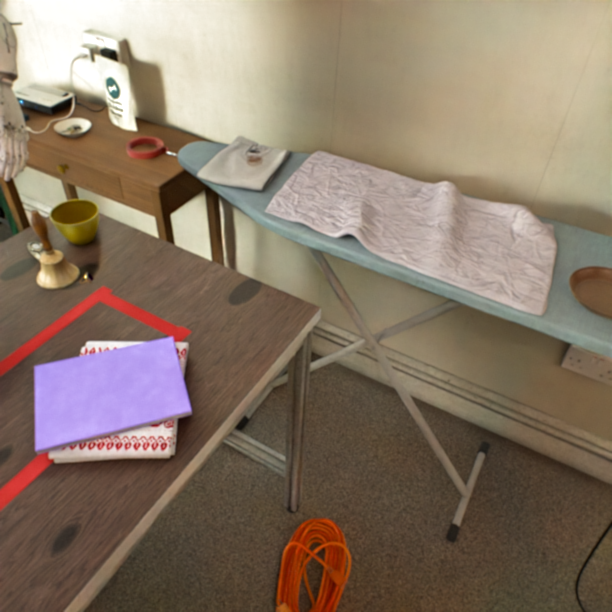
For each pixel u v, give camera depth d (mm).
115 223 1290
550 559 1574
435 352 1819
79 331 1035
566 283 1088
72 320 1055
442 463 1638
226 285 1145
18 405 909
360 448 1814
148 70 1722
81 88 1922
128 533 761
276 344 1028
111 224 1287
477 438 1859
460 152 1372
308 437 1838
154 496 801
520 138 1281
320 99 1480
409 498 1692
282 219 1217
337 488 1708
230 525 1611
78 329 1038
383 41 1307
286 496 1592
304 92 1492
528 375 1682
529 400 1740
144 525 789
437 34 1239
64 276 1120
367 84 1389
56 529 762
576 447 1731
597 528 1646
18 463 833
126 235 1258
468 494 1677
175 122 1794
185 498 1667
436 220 1216
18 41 1941
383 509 1663
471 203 1278
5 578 714
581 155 1238
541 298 1043
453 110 1320
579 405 1653
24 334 1024
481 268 1106
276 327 1060
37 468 828
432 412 1931
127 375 913
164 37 1617
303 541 1544
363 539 1595
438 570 1540
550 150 1264
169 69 1678
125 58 1718
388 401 1959
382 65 1342
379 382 2020
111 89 1698
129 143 1653
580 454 1738
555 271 1115
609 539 1623
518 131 1274
